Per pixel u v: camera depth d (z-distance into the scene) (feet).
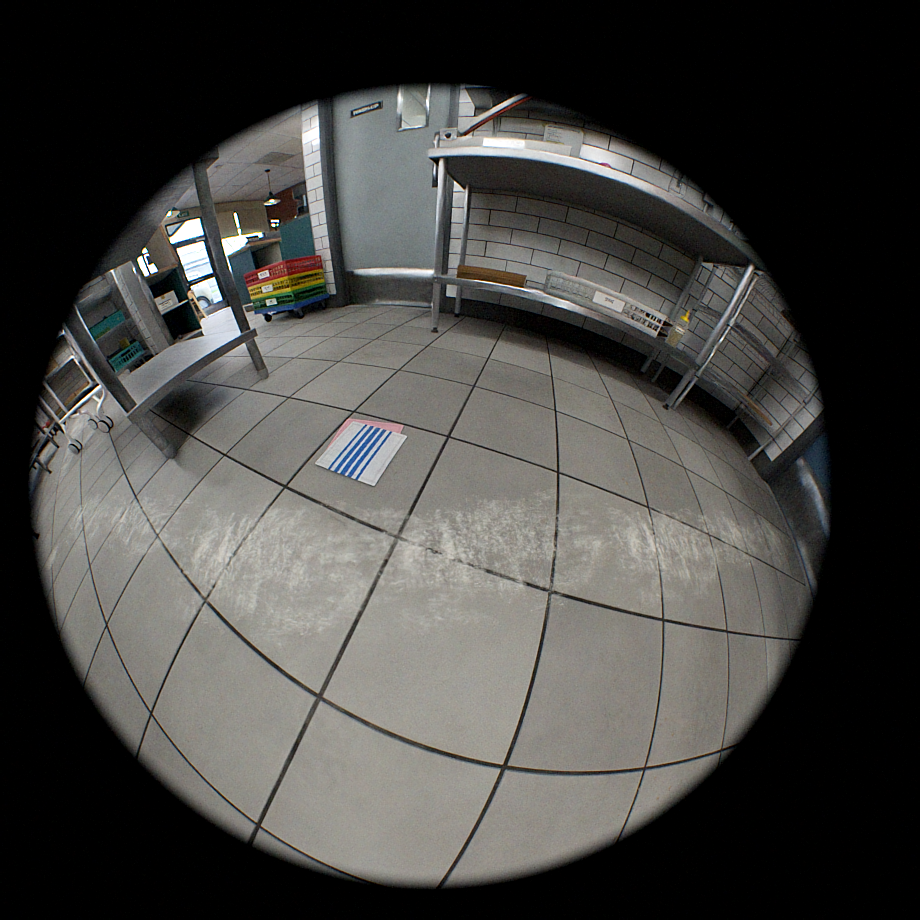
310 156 1.771
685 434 2.313
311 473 1.565
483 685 0.843
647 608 1.003
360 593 1.098
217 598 0.971
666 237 1.449
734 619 0.793
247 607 0.976
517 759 0.603
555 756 0.586
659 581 1.101
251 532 1.258
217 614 0.919
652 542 1.274
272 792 0.395
